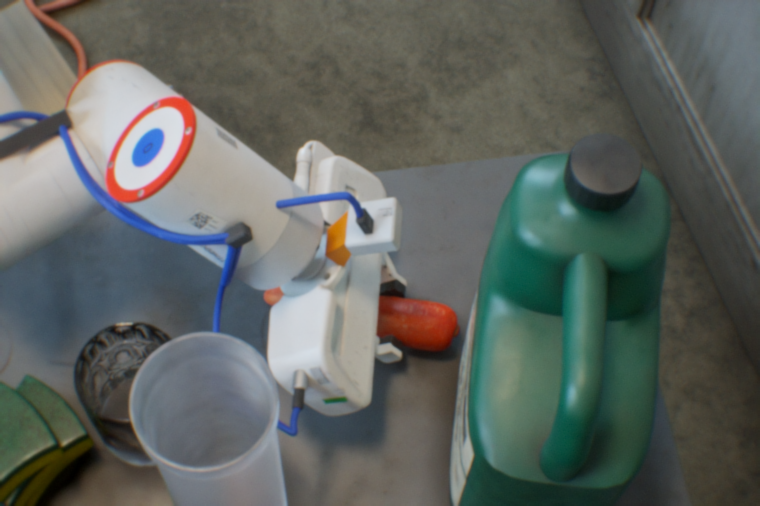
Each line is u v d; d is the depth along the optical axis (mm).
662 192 771
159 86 887
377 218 861
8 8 1396
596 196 719
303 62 1870
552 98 1846
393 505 942
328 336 867
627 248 747
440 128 1817
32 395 922
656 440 969
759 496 1562
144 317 1013
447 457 961
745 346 1651
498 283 788
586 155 728
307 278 909
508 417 770
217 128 812
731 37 1498
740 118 1529
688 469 1578
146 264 1035
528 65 1874
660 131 1750
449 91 1849
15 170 844
